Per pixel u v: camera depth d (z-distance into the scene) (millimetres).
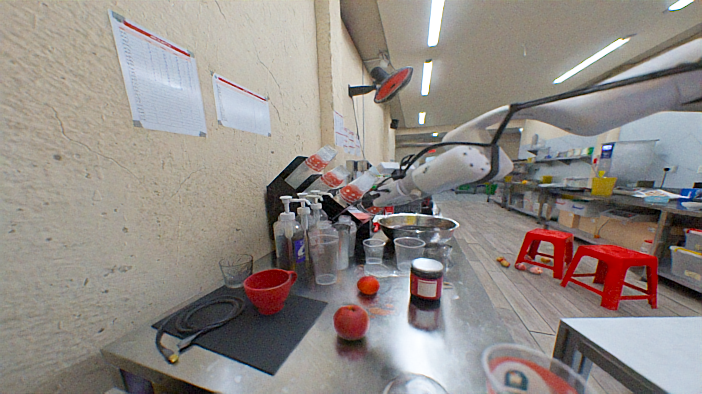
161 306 606
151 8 556
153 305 587
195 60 670
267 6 971
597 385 947
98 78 469
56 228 422
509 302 1545
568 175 3925
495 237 3009
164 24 586
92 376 479
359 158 2642
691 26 1960
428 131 6320
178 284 648
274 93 1042
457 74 2859
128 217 528
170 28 600
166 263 614
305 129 1343
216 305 524
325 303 524
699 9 1747
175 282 639
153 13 561
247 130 884
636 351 373
